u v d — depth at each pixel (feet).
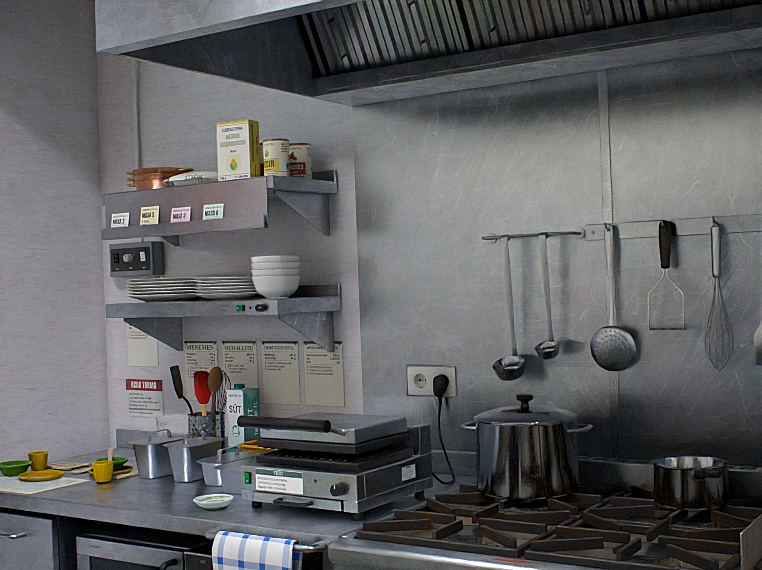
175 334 10.827
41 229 10.875
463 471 9.082
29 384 10.686
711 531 6.470
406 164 9.396
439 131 9.204
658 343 8.171
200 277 10.009
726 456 7.899
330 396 9.911
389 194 9.501
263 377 10.352
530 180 8.739
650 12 7.563
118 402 11.496
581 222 8.500
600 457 8.342
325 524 7.420
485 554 6.520
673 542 6.323
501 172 8.883
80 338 11.274
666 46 7.574
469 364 9.088
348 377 9.805
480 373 9.031
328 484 7.579
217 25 6.518
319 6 6.163
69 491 8.976
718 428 7.928
